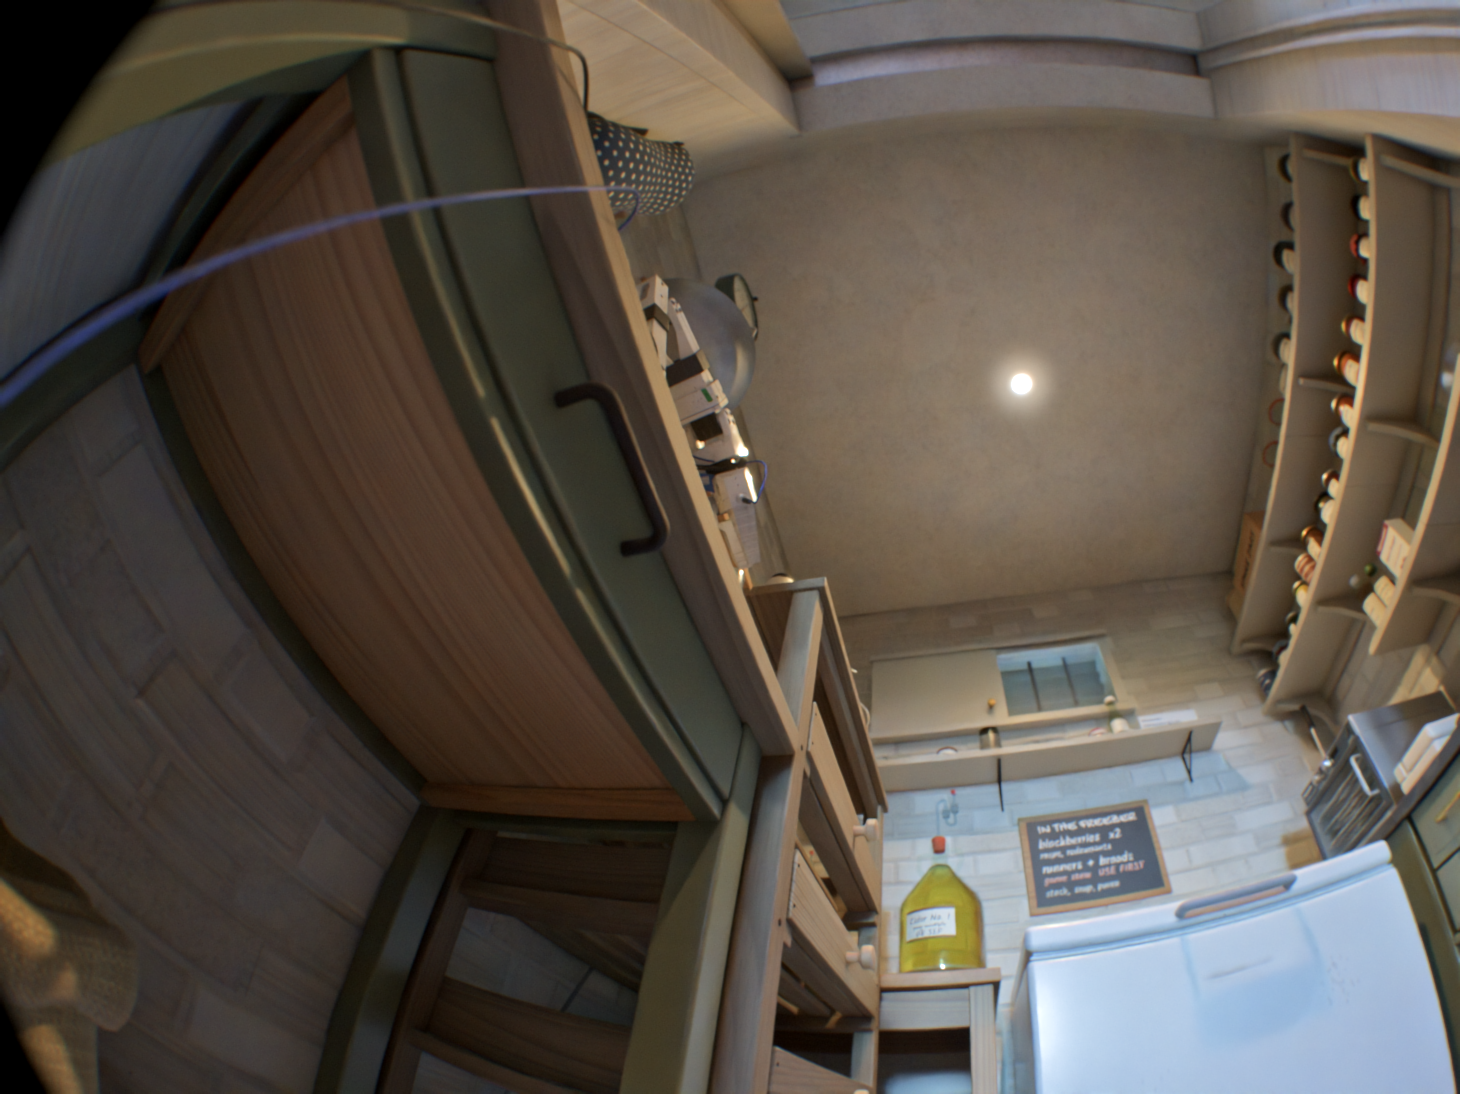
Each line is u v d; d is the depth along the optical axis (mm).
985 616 2269
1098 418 1804
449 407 234
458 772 464
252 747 310
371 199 156
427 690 384
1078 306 1561
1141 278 1467
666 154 606
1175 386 1689
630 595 335
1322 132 651
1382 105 336
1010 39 797
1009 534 2139
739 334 772
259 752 318
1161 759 1592
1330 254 909
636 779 432
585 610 294
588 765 426
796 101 915
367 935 366
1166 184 1245
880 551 2225
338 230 162
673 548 394
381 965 348
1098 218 1363
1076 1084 613
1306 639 1361
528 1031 389
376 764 461
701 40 359
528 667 354
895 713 1940
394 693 392
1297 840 1246
